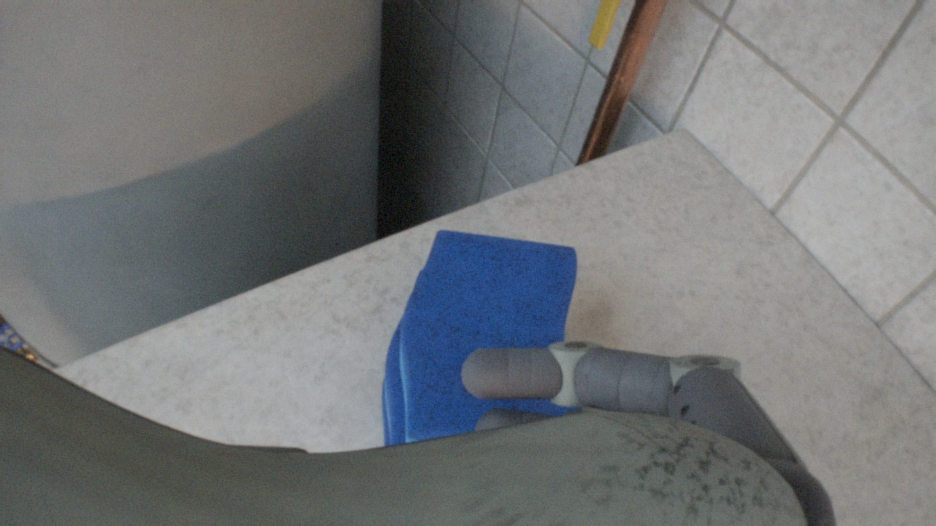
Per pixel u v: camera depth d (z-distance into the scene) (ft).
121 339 1.816
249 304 1.077
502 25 2.077
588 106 1.851
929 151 1.000
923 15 0.913
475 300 0.814
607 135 1.589
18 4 0.904
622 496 0.164
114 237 1.444
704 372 0.394
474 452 0.170
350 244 2.283
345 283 1.128
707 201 1.373
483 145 2.520
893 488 0.993
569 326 1.129
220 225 1.600
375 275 1.146
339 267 1.148
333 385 1.007
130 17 1.034
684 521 0.168
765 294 1.231
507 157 2.391
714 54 1.369
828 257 1.294
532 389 0.508
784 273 1.272
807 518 0.213
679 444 0.192
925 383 1.144
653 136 1.655
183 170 1.387
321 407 0.981
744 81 1.325
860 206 1.177
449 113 2.681
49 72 1.033
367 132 2.032
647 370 0.448
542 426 0.191
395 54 2.943
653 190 1.371
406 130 3.175
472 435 0.187
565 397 0.504
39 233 1.366
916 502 0.978
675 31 1.443
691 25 1.392
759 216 1.367
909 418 1.086
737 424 0.289
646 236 1.285
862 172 1.146
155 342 1.009
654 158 1.438
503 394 0.512
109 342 1.827
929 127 0.983
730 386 0.359
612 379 0.465
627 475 0.171
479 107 2.432
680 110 1.538
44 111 1.094
